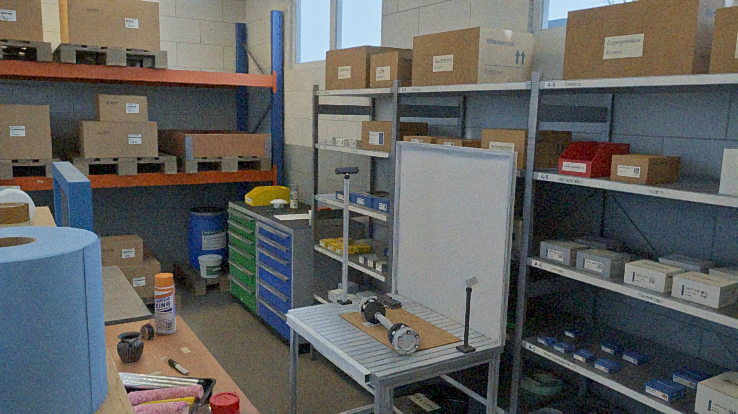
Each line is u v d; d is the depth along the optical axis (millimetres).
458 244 2738
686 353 2398
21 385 681
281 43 5565
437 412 3215
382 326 2694
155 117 6110
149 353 2254
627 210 2587
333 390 3860
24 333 675
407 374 2258
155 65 4894
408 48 3903
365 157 4458
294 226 4318
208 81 5258
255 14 6178
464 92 2844
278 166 5737
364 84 3536
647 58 1973
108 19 4721
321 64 5038
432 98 3715
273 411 3571
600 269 2181
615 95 2602
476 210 2617
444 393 3436
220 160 5307
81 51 4704
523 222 2441
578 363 2260
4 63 4437
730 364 2252
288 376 4047
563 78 2261
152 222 6254
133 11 4816
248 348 4505
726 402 1819
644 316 2549
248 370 4124
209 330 4851
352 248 3923
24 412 687
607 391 2736
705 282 1864
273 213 4841
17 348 673
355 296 3980
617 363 2210
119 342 2165
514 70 2814
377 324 2718
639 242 2547
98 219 5968
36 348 685
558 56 2854
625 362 2281
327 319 2787
